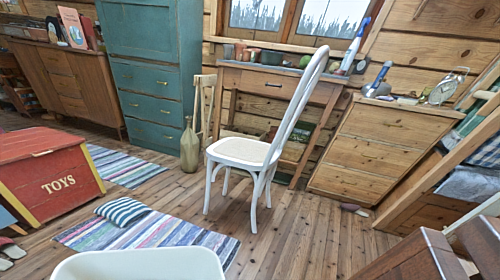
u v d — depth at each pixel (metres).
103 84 1.803
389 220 1.402
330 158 1.518
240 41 1.424
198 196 1.586
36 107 2.514
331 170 1.577
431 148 1.318
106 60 1.710
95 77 1.785
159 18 1.324
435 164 1.199
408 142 1.272
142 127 1.997
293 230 1.388
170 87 1.612
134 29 1.424
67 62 1.789
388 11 1.135
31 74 2.044
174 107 1.718
